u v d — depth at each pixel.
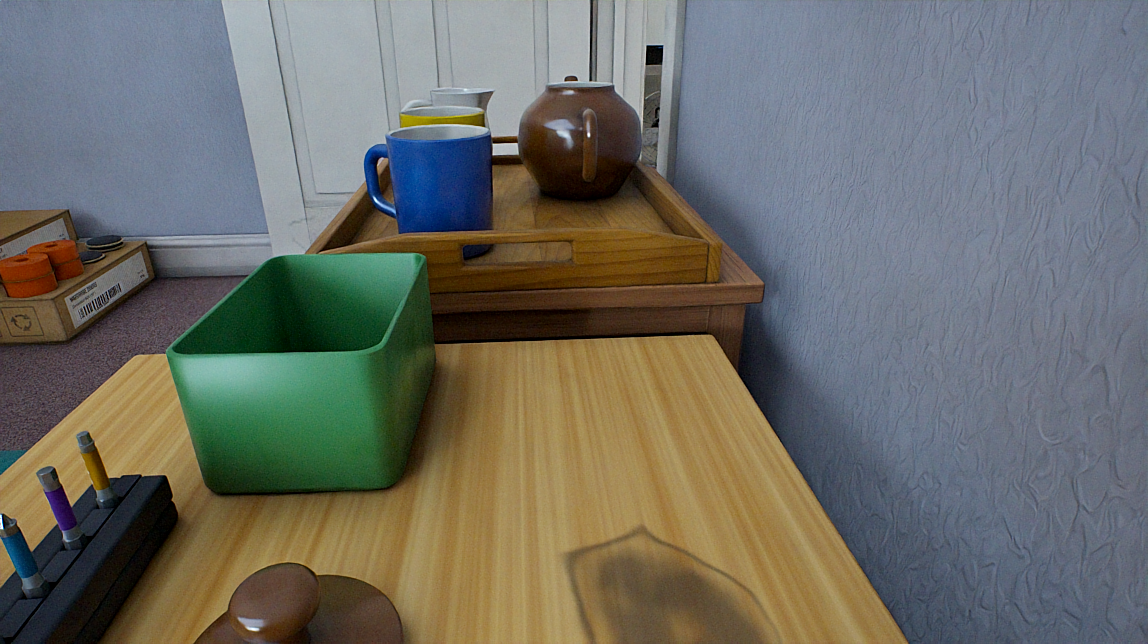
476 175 0.502
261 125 1.648
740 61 0.629
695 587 0.271
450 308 0.492
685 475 0.338
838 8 0.437
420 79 1.643
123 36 1.665
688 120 0.826
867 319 0.414
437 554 0.288
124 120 1.749
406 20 1.584
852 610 0.260
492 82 1.666
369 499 0.322
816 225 0.480
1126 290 0.236
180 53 1.691
